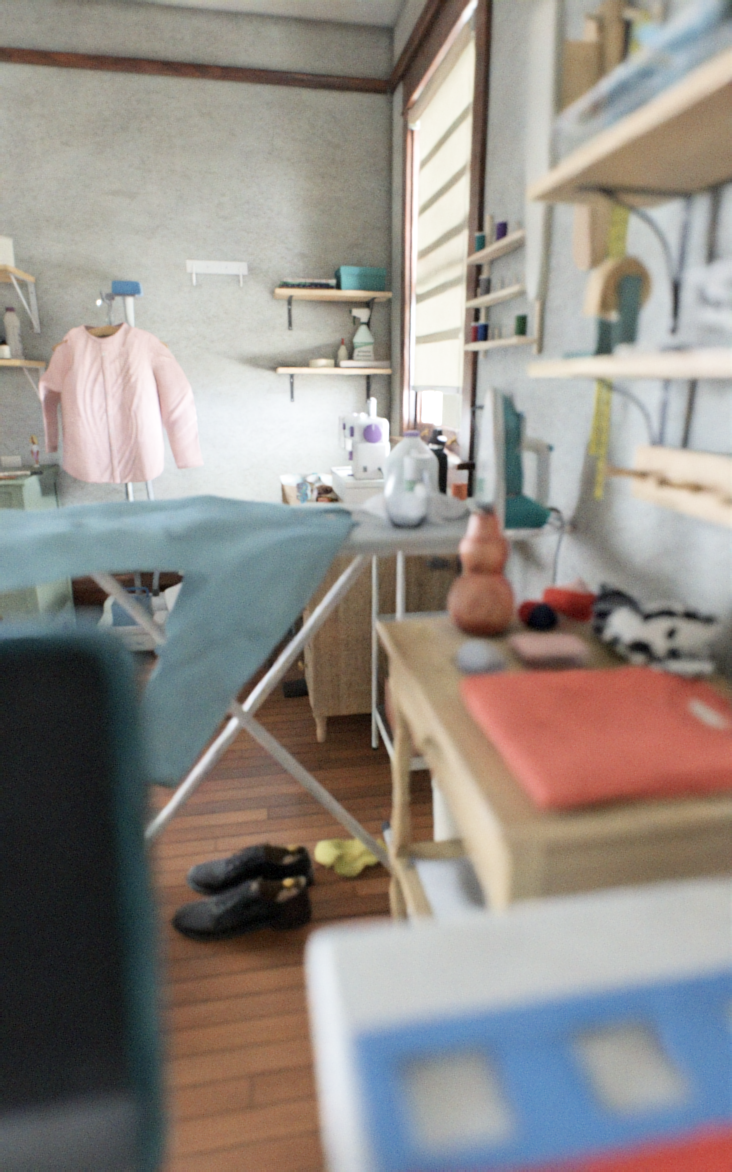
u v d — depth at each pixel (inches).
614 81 35.09
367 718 98.69
